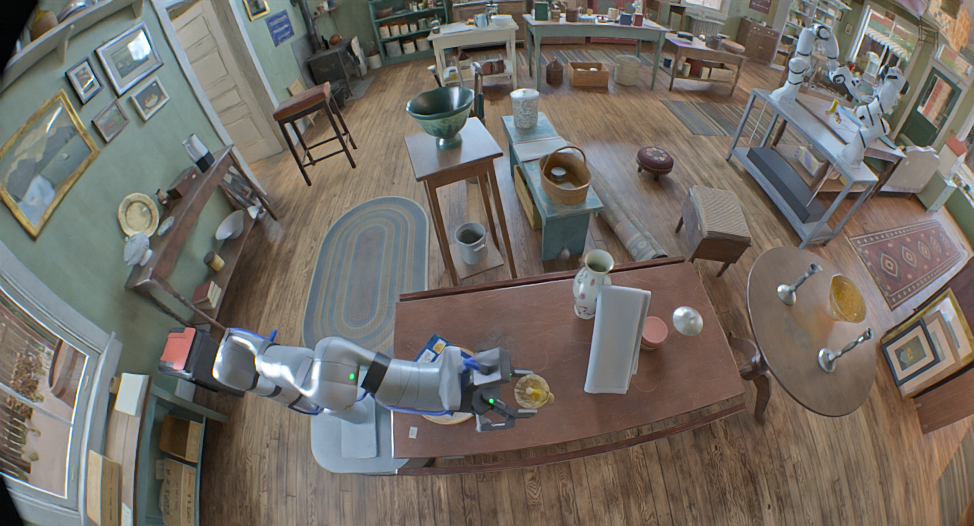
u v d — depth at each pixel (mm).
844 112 1733
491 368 381
